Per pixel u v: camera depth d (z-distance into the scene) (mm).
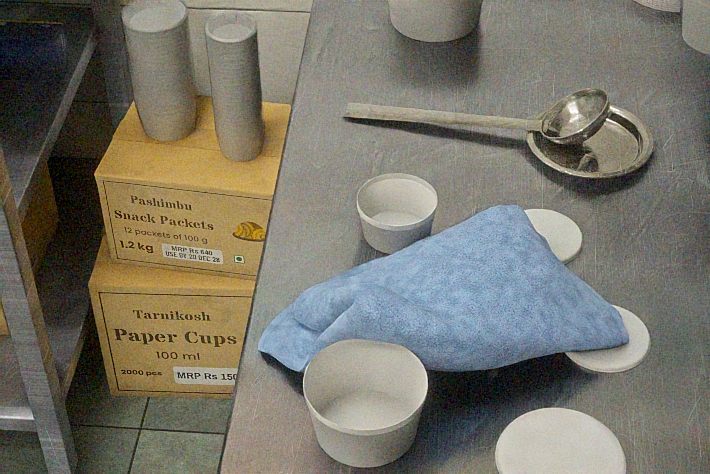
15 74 2005
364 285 981
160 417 2141
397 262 1085
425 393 977
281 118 2012
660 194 1218
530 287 1036
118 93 2214
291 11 2128
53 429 1916
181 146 1963
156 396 2171
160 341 2078
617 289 1125
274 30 2155
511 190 1225
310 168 1253
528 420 1010
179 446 2096
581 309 1054
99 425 2130
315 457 993
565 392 1039
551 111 1287
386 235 1143
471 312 1005
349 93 1344
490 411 1025
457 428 1013
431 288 1034
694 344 1076
